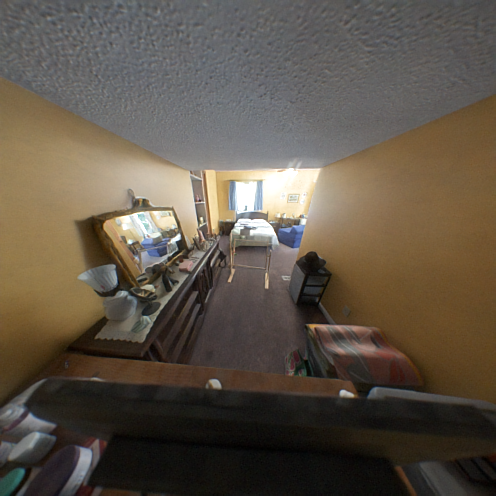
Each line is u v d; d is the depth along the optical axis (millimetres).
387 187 899
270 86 481
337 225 1378
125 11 289
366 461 189
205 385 485
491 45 353
